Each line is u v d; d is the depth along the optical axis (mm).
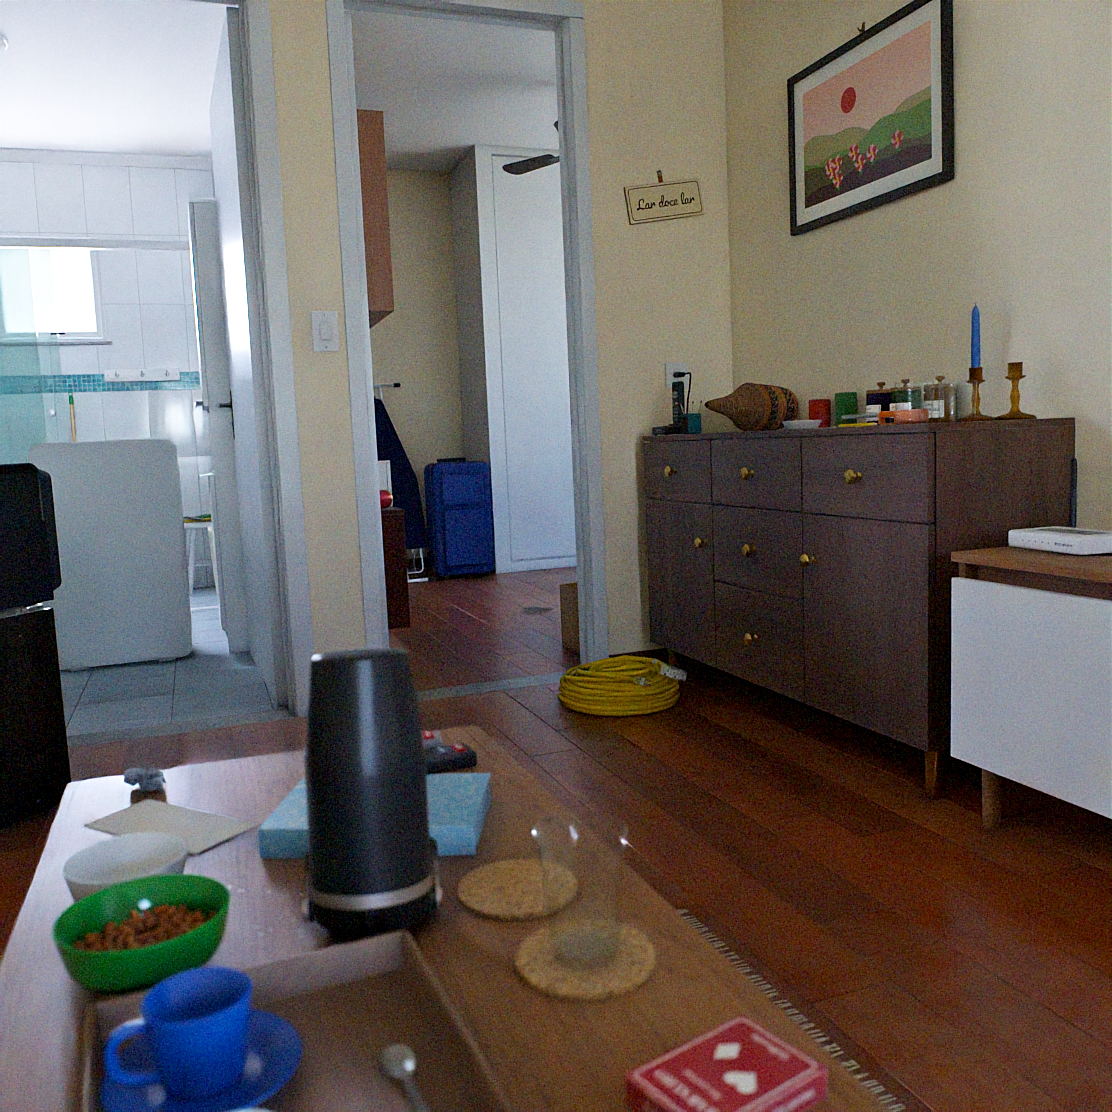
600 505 3196
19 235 5426
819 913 1590
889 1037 1255
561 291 5967
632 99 3119
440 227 6254
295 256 2802
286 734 2746
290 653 2899
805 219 2859
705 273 3265
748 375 3241
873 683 2137
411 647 3873
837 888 1674
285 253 2782
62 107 4759
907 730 2043
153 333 5716
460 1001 644
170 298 5731
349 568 2936
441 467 5714
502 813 972
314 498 2882
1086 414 2025
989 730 1801
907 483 1985
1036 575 1727
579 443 3215
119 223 5599
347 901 713
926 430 1921
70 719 3008
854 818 1973
